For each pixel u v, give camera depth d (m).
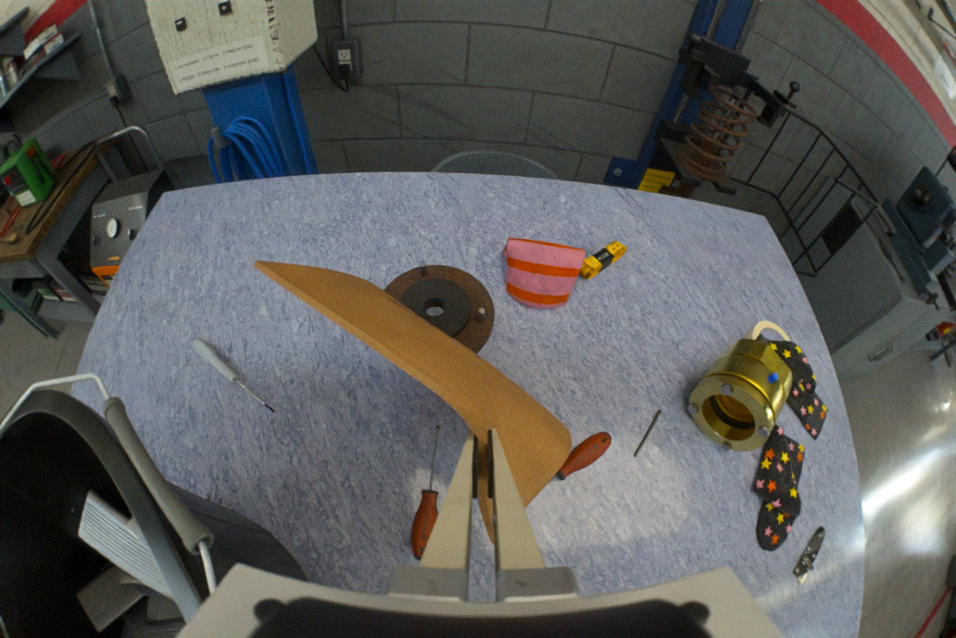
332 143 1.107
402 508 0.346
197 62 0.485
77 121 0.724
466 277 0.491
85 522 0.140
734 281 0.550
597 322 0.484
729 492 0.363
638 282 0.526
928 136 0.585
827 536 0.311
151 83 0.744
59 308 1.062
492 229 0.558
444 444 0.387
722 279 0.549
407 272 0.489
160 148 0.991
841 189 0.955
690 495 0.364
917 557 0.688
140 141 0.934
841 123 0.790
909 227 0.815
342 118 1.026
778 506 0.330
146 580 0.153
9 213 0.576
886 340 0.954
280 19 0.475
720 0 0.536
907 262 0.752
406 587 0.060
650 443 0.399
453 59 0.871
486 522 0.164
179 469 0.328
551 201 0.604
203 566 0.124
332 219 0.550
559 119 1.037
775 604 0.269
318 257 0.508
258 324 0.444
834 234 0.809
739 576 0.301
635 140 1.076
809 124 0.806
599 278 0.524
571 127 1.059
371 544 0.322
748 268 0.572
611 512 0.354
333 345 0.438
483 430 0.153
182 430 0.354
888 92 0.565
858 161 0.898
